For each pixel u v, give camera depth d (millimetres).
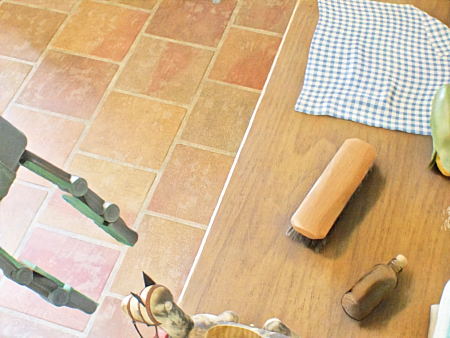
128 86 2577
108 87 2577
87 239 2203
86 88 2574
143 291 834
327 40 1361
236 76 2604
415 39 1365
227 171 2353
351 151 1154
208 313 1032
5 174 611
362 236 1107
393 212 1132
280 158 1198
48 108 2518
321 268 1074
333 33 1373
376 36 1368
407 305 1035
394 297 1043
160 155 2393
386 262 1079
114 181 2331
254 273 1070
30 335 2010
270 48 2688
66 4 2842
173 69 2626
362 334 1009
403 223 1120
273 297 1046
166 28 2754
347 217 1128
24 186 2320
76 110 2512
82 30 2751
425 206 1138
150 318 825
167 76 2605
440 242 1098
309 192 1110
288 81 1301
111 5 2836
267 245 1099
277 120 1246
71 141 2430
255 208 1139
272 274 1069
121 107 2518
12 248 2182
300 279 1064
